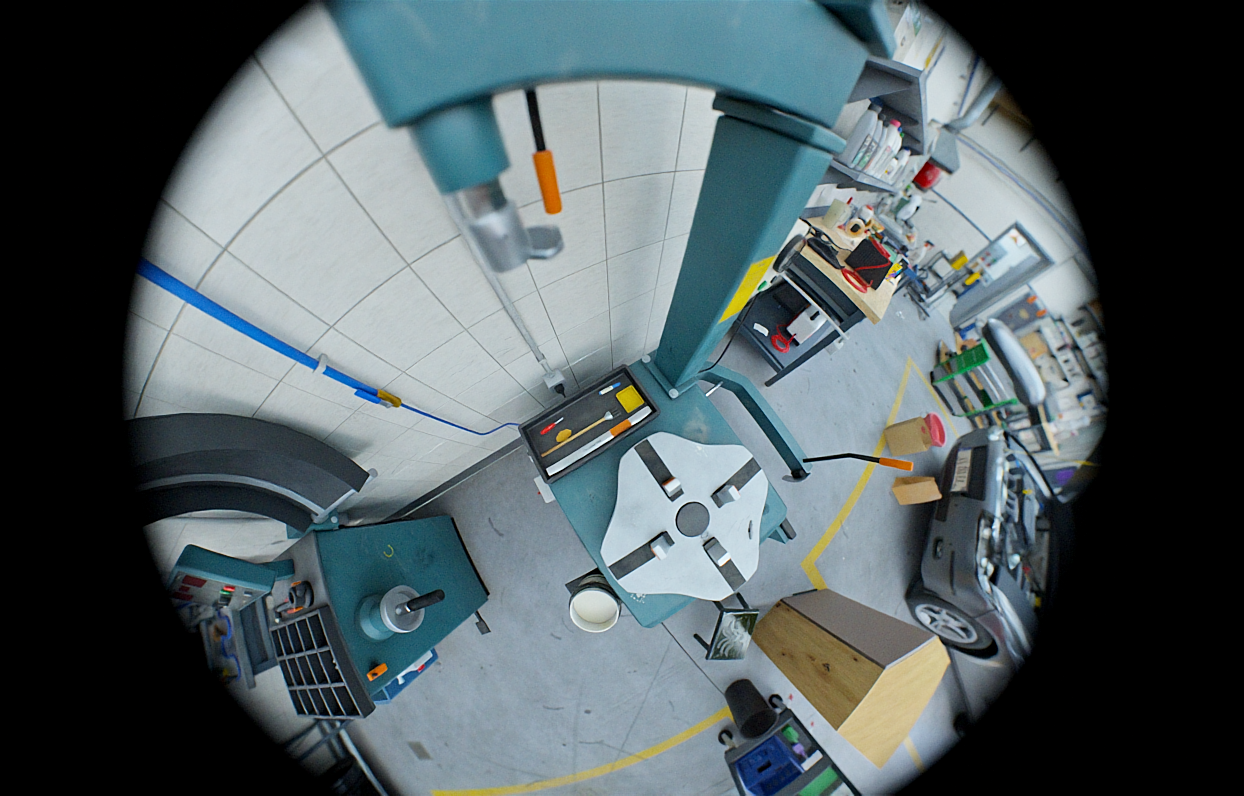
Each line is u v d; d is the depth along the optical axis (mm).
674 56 62
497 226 163
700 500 526
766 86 77
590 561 1014
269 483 207
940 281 1555
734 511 509
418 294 312
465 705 530
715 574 444
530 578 964
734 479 542
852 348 1538
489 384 656
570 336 710
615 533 500
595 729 528
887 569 770
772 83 74
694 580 442
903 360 1494
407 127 67
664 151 324
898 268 577
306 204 96
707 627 825
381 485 658
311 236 124
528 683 667
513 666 713
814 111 89
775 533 665
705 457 571
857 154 322
